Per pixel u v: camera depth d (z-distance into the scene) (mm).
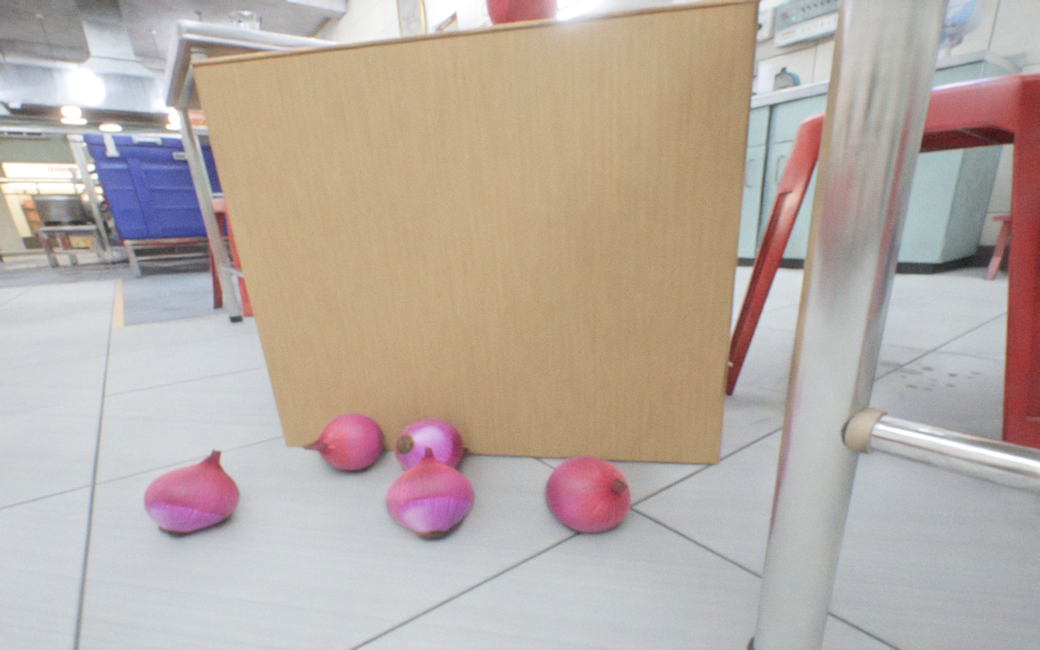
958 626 318
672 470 528
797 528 235
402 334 542
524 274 496
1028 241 488
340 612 353
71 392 897
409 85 454
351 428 532
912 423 200
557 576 378
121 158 3223
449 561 401
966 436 188
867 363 203
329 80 464
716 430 518
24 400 864
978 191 1844
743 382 790
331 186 499
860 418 208
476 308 517
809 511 229
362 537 437
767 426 624
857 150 179
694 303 477
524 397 543
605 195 458
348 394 581
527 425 554
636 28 409
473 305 517
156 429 706
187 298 2177
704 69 411
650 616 337
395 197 492
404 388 565
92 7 5318
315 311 551
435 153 471
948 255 1820
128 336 1389
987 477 180
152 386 910
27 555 433
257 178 509
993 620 321
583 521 404
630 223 462
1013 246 492
